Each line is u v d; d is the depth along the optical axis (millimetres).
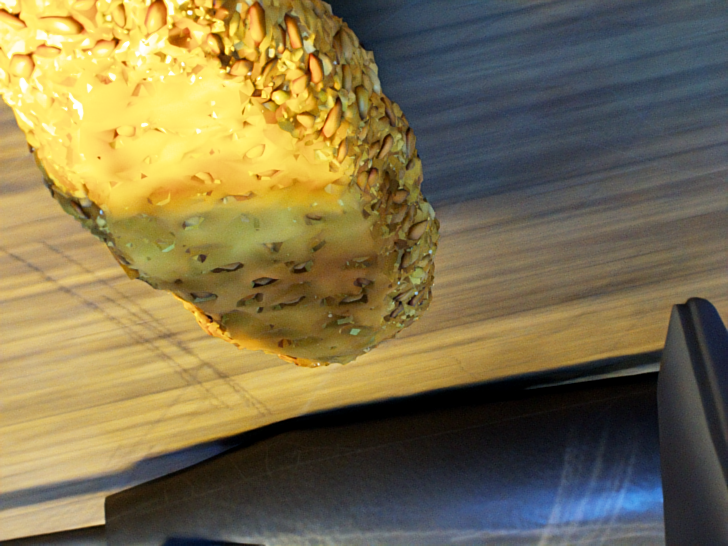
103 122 132
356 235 158
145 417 259
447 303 242
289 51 135
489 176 207
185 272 158
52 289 211
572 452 265
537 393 276
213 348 239
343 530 260
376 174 153
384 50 175
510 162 205
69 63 126
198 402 258
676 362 135
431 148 197
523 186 212
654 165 214
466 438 266
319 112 142
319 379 259
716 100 201
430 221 175
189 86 130
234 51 130
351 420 273
